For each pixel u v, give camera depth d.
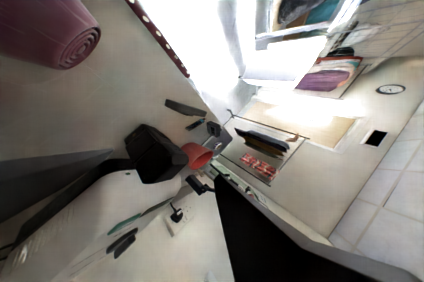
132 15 0.099
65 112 0.108
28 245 0.111
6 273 0.101
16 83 0.081
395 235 0.718
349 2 0.719
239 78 1.487
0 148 0.094
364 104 1.493
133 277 0.213
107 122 0.139
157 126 0.201
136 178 0.154
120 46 0.106
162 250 0.279
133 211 0.129
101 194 0.118
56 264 0.095
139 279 0.215
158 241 0.293
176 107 0.153
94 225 0.102
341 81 1.485
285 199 1.302
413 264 0.596
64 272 0.102
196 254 0.312
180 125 0.246
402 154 1.038
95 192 0.123
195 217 0.441
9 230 0.138
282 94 2.125
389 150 1.164
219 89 1.383
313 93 1.877
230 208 0.054
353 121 1.496
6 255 0.155
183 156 0.123
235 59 1.238
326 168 1.303
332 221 1.079
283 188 1.364
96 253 0.124
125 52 0.111
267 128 1.859
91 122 0.128
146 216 0.164
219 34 0.902
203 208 0.520
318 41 0.953
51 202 0.142
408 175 0.888
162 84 0.158
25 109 0.091
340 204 1.115
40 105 0.095
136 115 0.160
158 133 0.163
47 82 0.090
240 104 2.205
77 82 0.101
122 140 0.169
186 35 0.735
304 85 1.830
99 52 0.099
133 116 0.158
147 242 0.279
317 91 1.867
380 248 0.730
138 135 0.149
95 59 0.100
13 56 0.054
